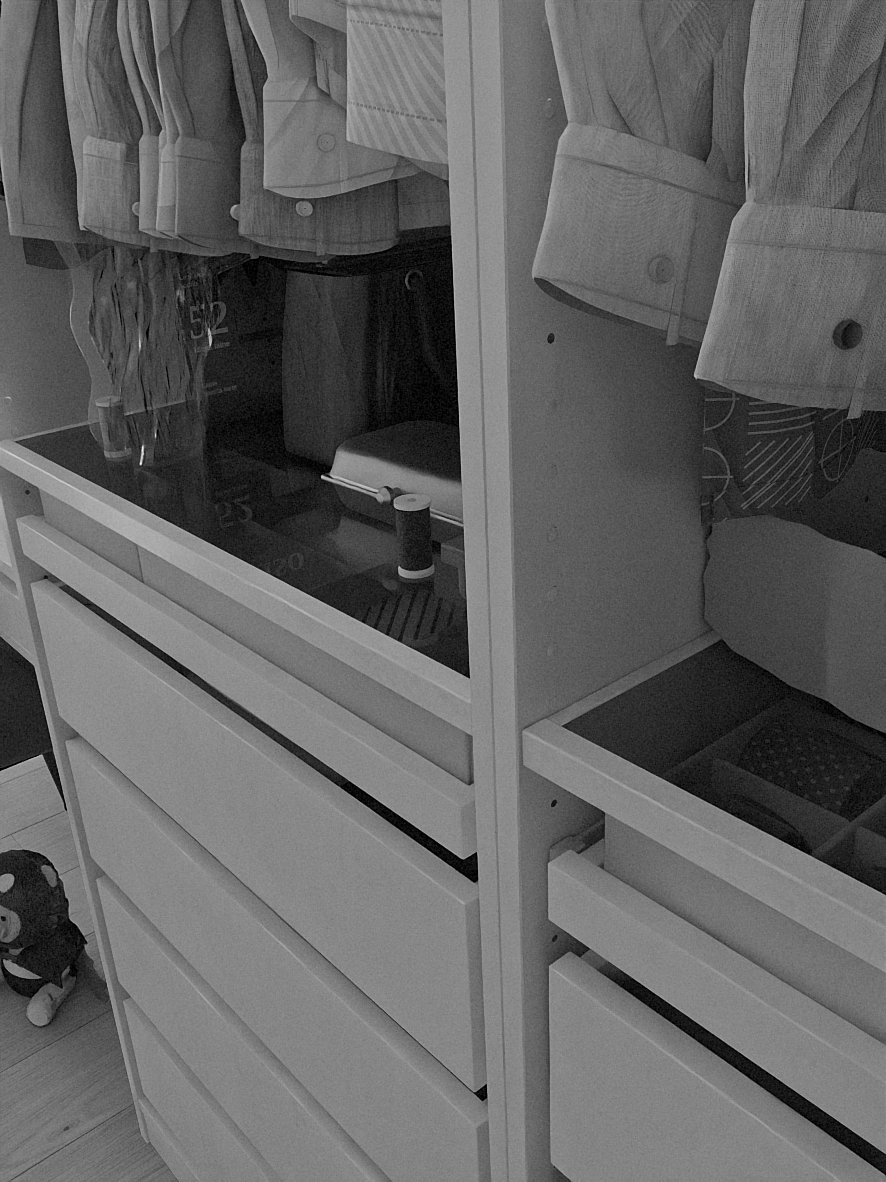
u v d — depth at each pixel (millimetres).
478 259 486
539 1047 674
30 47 799
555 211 417
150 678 964
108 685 1056
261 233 717
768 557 585
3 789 2303
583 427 536
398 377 937
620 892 568
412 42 500
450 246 1006
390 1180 931
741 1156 543
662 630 631
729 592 618
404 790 686
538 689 572
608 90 408
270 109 657
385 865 735
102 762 1185
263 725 903
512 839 604
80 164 816
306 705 755
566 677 585
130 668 995
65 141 842
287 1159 1082
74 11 784
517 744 574
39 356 1105
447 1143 794
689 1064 556
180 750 962
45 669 1207
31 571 1164
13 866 1696
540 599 552
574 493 546
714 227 434
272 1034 1005
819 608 564
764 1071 560
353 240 738
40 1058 1652
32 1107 1573
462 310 503
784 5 334
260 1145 1135
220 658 837
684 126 422
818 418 562
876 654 539
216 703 906
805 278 365
